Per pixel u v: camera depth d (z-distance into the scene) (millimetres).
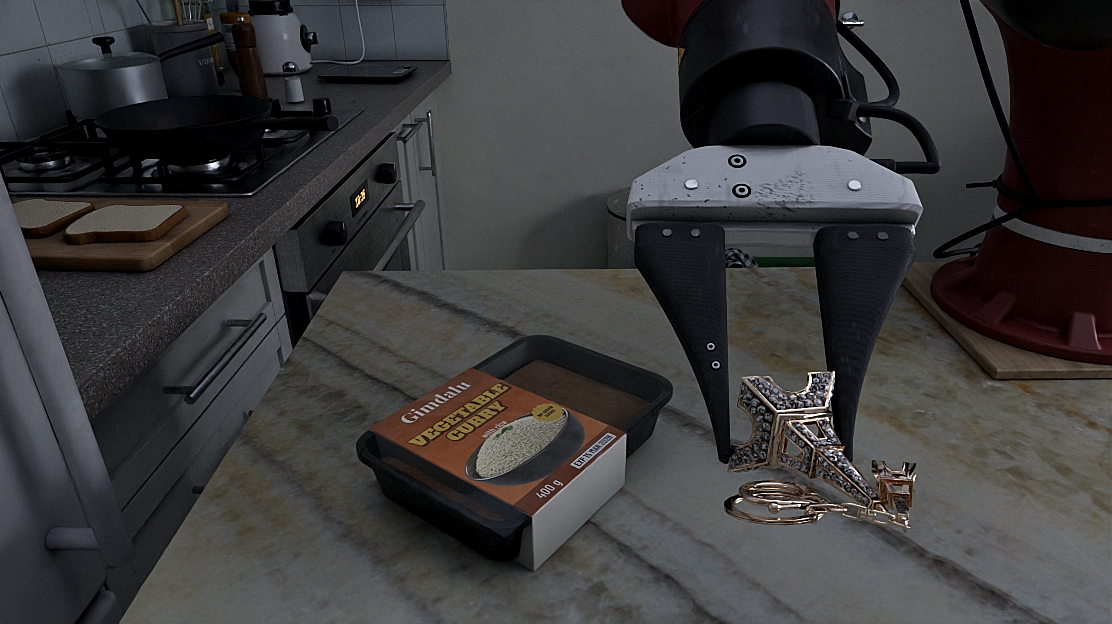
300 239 1118
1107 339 623
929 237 2401
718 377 295
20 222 914
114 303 783
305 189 1134
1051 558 436
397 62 2191
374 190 1483
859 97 396
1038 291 638
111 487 578
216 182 1100
